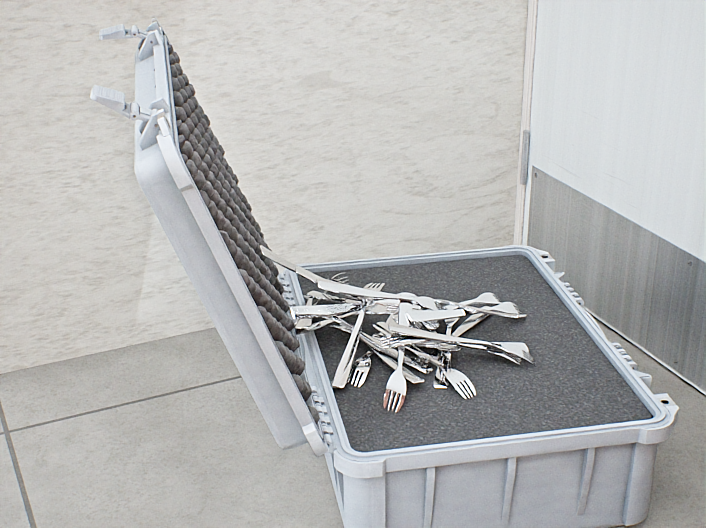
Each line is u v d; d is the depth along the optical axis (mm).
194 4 1556
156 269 1698
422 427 1242
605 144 1676
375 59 1716
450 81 1792
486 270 1623
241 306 1065
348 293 1358
